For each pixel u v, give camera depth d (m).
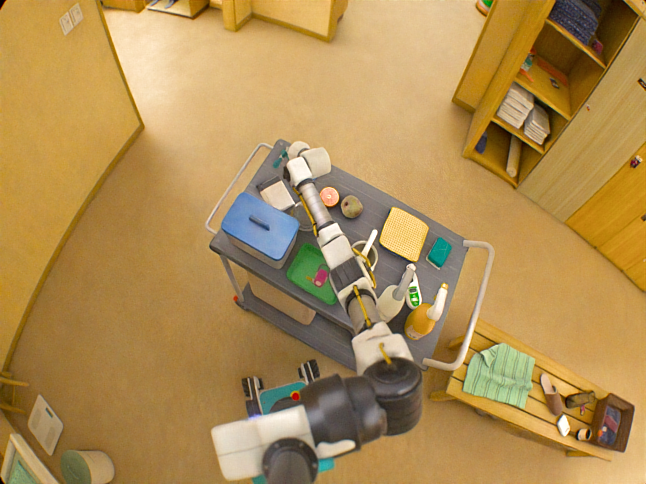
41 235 1.761
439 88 2.854
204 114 2.518
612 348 2.085
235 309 2.008
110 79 1.846
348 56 2.890
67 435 1.553
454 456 1.773
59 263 1.971
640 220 1.843
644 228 1.856
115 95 1.968
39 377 1.653
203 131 2.456
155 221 2.161
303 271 1.219
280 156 1.277
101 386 1.726
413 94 2.781
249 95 2.618
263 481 0.476
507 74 1.838
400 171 2.463
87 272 1.979
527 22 1.632
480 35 2.150
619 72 1.263
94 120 1.881
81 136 1.825
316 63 2.817
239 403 1.811
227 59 2.772
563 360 2.033
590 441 1.395
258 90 2.645
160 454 1.634
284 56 2.825
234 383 1.851
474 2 3.688
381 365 0.580
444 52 3.087
